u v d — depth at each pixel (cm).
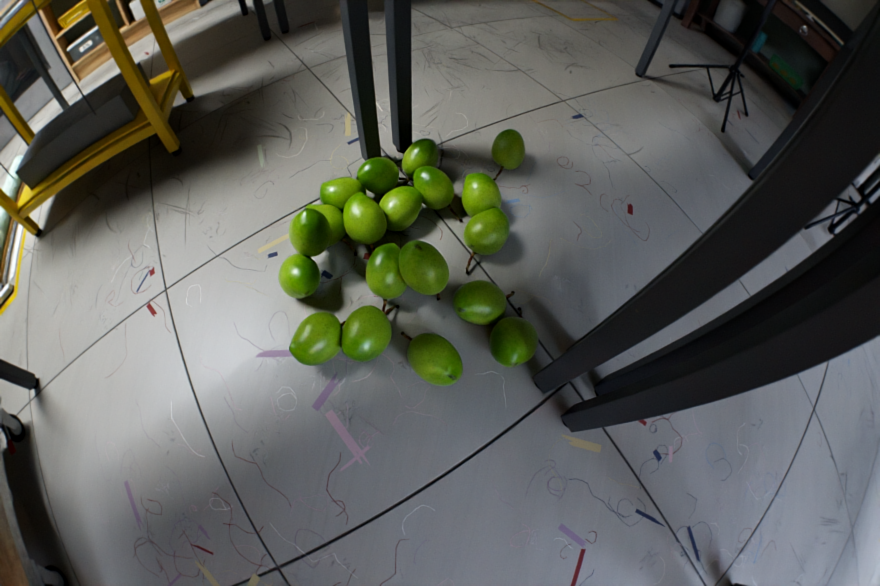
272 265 65.7
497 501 49.4
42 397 48.7
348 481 50.1
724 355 21.1
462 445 53.3
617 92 99.2
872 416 49.2
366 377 57.4
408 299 63.6
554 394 57.0
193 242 67.7
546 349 60.5
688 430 53.8
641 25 142.5
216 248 67.1
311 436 52.8
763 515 43.8
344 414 54.7
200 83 97.8
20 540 22.9
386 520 47.7
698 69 125.0
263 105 88.7
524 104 90.5
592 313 63.6
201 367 56.3
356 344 52.4
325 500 48.6
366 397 56.0
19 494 35.7
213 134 83.6
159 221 70.3
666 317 24.9
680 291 22.4
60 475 42.0
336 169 76.7
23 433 42.5
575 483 50.5
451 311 62.9
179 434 50.7
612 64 109.5
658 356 38.9
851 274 10.0
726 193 82.3
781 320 16.1
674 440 53.1
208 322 60.1
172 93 75.3
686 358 33.8
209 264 65.4
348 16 43.3
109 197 74.4
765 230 14.0
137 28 128.4
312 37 109.2
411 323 61.7
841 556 30.6
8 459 38.7
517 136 72.2
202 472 48.4
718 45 160.6
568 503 49.0
